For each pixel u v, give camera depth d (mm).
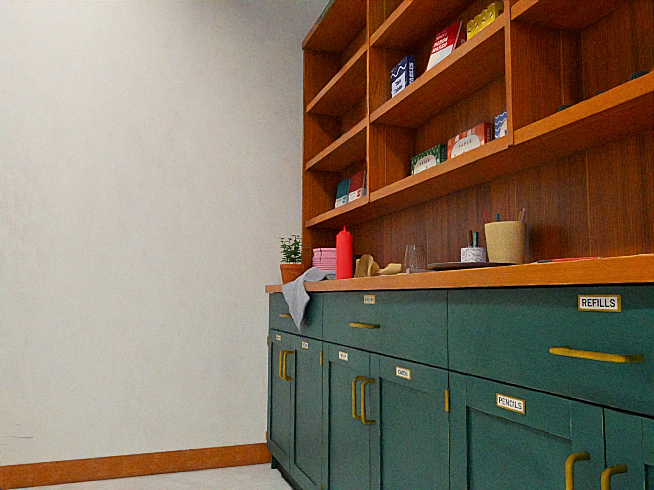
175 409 2535
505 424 970
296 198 2827
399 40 1995
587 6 1204
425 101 1792
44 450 2337
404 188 1731
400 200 1962
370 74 2029
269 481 2396
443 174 1528
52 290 2399
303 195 2735
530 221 1454
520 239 1392
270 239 2760
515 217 1512
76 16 2528
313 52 2820
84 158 2489
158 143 2609
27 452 2315
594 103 1020
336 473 1737
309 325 2033
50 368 2371
